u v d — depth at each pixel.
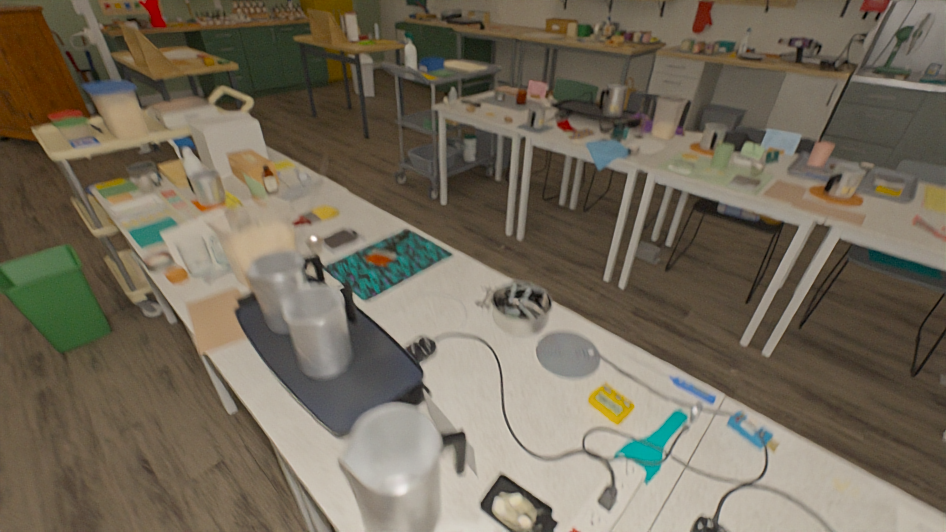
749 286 2.528
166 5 5.316
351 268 1.337
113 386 1.862
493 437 0.864
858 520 0.743
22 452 1.606
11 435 1.663
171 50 3.857
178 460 1.590
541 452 0.839
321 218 1.577
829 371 1.996
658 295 2.445
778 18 3.854
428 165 3.358
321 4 6.209
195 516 1.430
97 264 2.609
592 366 1.014
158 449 1.625
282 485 1.520
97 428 1.694
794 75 3.474
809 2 3.675
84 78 4.880
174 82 5.687
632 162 2.118
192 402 1.801
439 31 5.883
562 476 0.800
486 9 5.900
